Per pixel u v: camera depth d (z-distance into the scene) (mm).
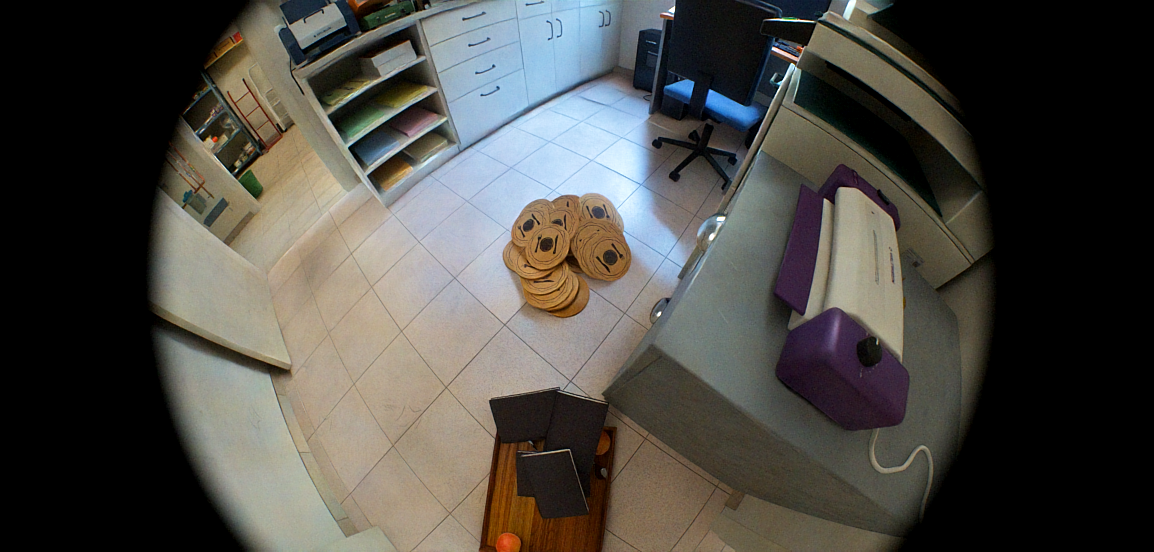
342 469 710
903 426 174
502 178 1431
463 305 1065
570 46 1598
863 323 169
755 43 623
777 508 466
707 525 640
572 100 1887
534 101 1724
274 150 2200
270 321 940
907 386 131
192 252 533
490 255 1181
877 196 255
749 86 767
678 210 1292
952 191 216
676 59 910
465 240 1226
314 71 622
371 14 686
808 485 239
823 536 279
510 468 758
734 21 613
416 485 719
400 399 873
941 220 239
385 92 1230
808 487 244
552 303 1014
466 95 1295
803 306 229
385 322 1028
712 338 259
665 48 1325
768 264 300
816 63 494
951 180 219
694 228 1235
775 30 296
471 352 971
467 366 944
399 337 996
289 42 500
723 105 1014
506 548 564
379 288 1111
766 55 643
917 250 309
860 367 148
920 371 203
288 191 1615
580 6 1381
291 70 739
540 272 1079
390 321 1031
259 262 1236
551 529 655
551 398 762
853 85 450
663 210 1291
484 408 871
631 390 481
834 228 259
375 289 1109
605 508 664
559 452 694
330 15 564
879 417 137
